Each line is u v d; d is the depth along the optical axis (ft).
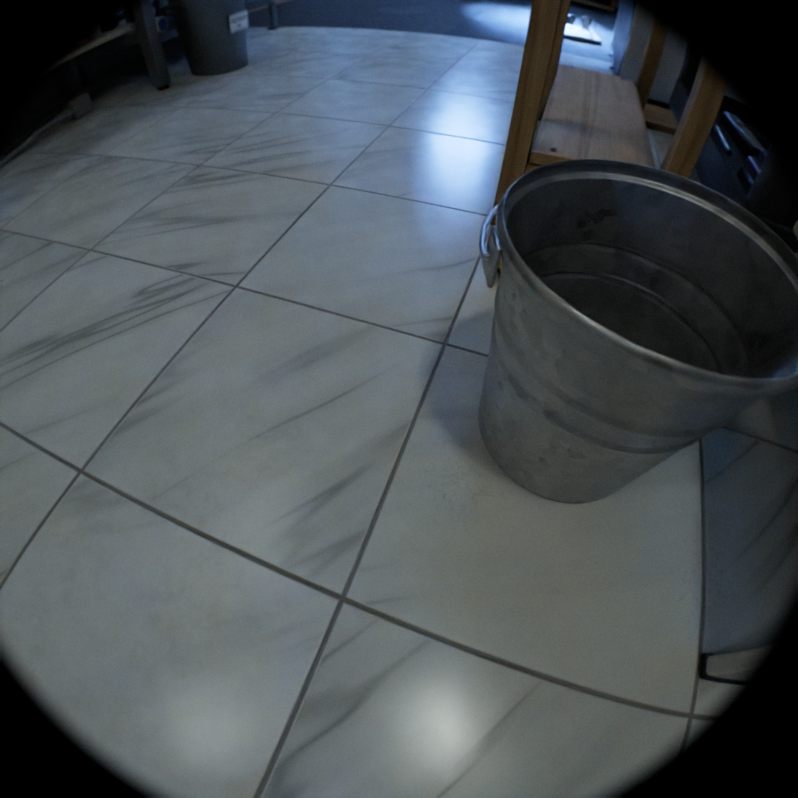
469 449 1.352
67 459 1.327
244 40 3.905
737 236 0.926
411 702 0.940
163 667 0.974
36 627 1.005
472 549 1.163
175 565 1.132
